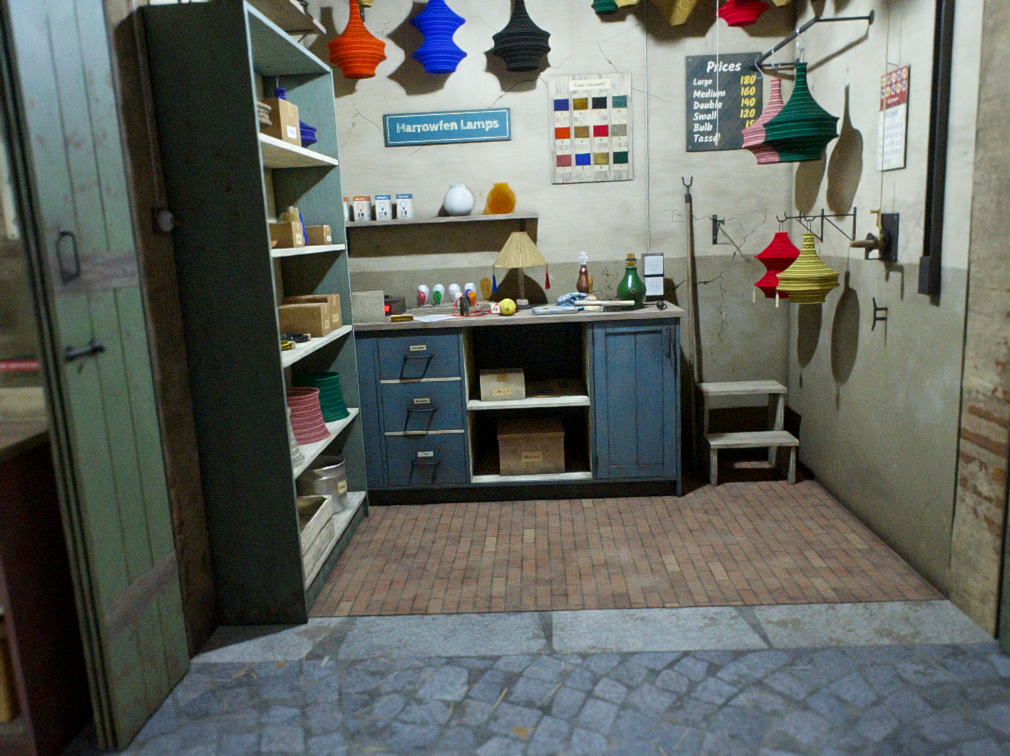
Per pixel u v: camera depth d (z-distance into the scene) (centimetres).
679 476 359.1
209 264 237.9
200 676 231.0
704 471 390.9
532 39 354.0
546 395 367.4
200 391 245.4
